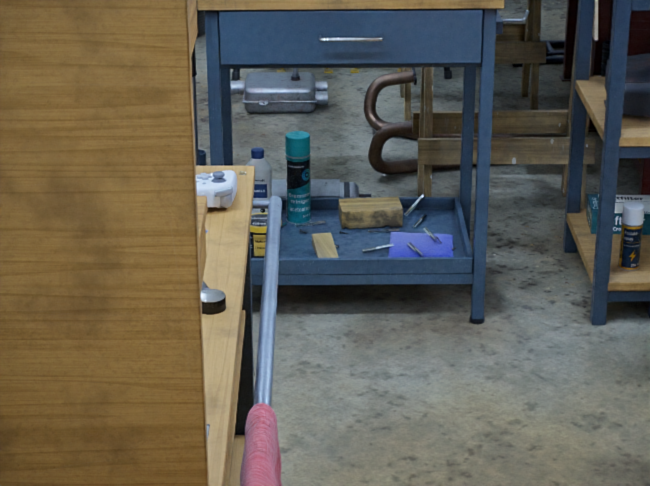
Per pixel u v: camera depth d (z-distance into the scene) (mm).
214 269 2044
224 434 1646
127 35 1182
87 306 1278
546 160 4215
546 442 3226
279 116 5221
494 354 3597
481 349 3621
